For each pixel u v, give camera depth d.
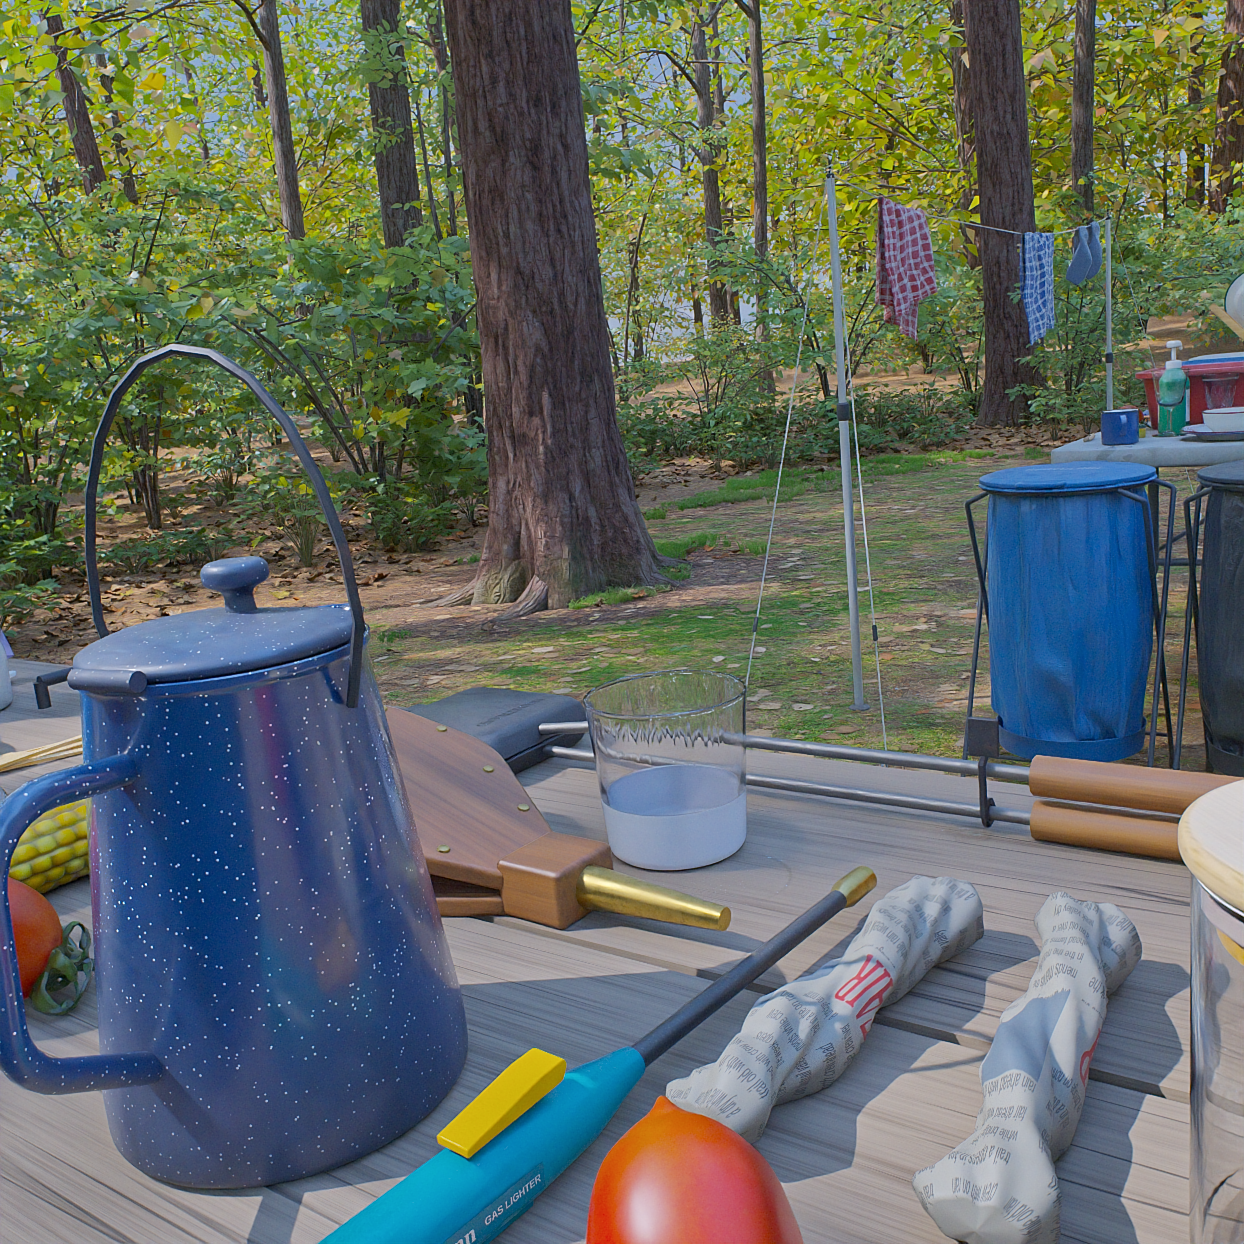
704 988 0.511
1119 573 2.536
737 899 0.591
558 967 0.541
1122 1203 0.364
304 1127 0.405
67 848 0.671
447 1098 0.450
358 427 7.771
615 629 4.843
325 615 0.430
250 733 0.393
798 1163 0.396
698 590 5.477
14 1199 0.416
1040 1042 0.400
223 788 0.392
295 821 0.401
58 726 1.050
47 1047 0.515
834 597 5.041
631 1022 0.490
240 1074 0.399
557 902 0.571
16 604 5.528
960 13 30.824
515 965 0.546
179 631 0.414
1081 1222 0.358
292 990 0.401
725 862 0.635
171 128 19.124
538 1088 0.387
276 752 0.397
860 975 0.453
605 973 0.531
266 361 8.815
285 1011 0.401
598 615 5.148
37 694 1.090
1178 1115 0.401
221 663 0.388
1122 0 28.312
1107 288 5.508
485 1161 0.369
